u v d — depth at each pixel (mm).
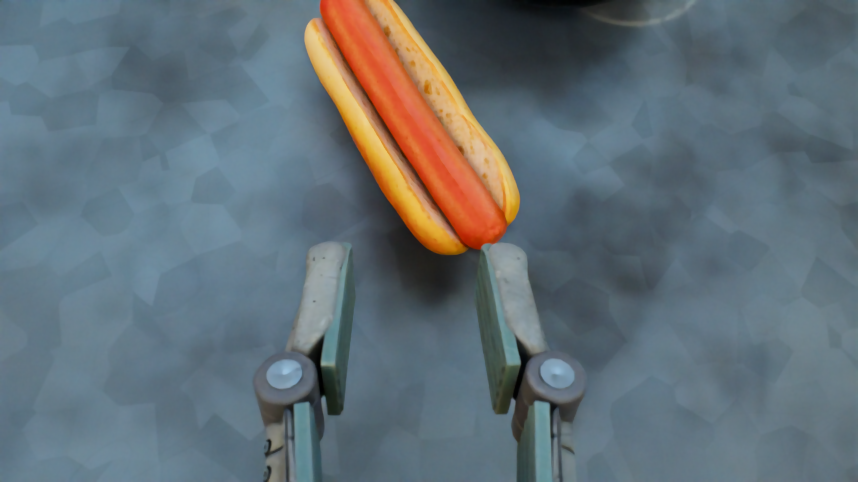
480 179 229
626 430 231
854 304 253
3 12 267
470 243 213
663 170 266
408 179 221
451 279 244
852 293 254
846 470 232
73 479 213
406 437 225
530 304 155
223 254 241
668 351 241
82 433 217
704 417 234
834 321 250
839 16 298
